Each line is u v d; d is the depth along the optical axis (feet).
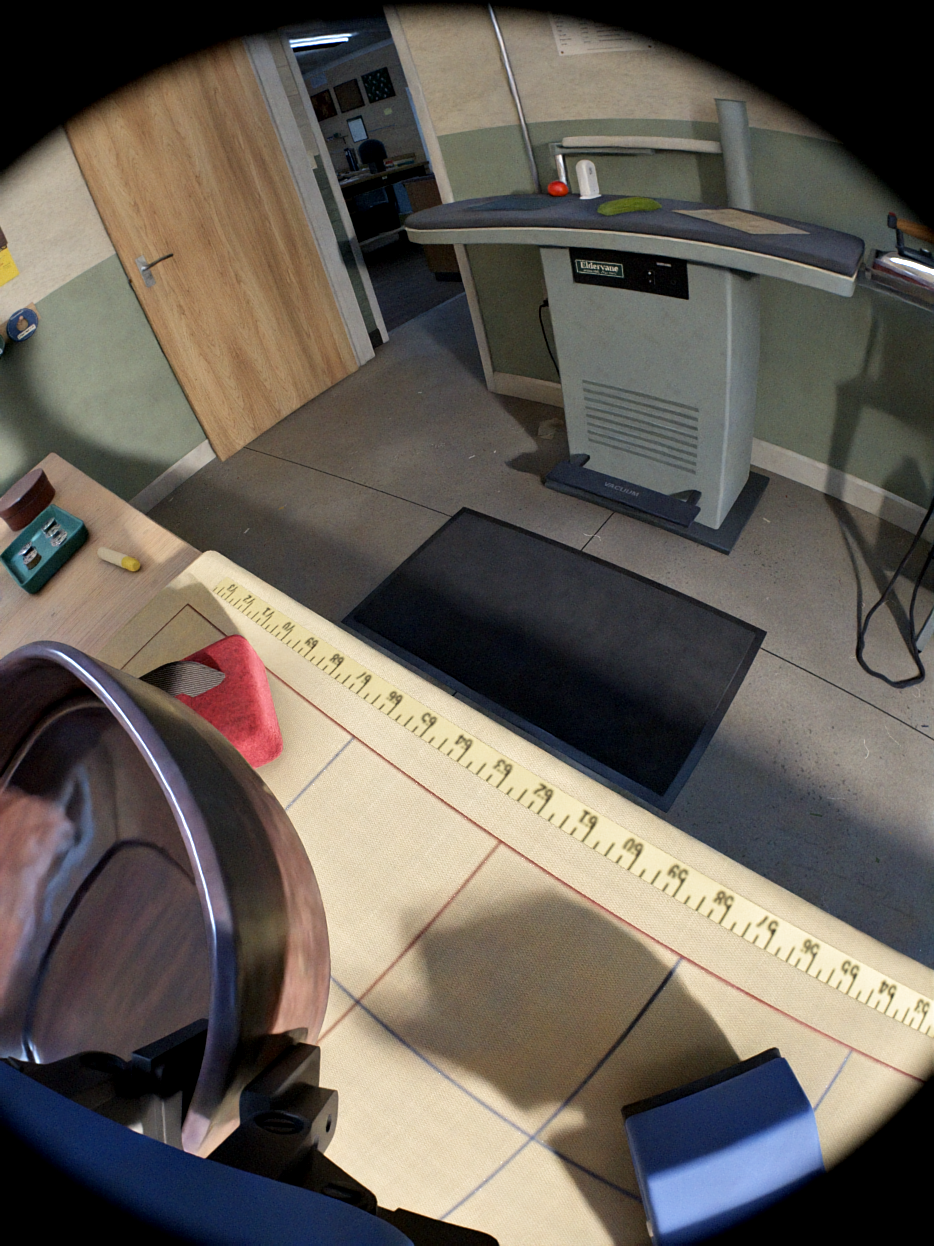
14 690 0.532
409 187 9.880
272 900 0.400
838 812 3.212
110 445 6.919
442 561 5.520
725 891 0.720
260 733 0.966
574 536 5.383
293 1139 0.234
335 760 1.019
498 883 0.821
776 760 3.591
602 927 0.741
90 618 1.607
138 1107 0.253
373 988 0.754
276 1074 0.313
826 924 0.641
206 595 1.402
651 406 4.397
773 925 0.665
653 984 0.669
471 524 5.762
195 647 1.292
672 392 4.153
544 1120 0.578
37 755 0.603
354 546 6.015
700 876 0.746
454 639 4.900
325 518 6.461
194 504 7.521
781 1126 0.376
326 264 7.636
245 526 6.792
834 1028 0.534
